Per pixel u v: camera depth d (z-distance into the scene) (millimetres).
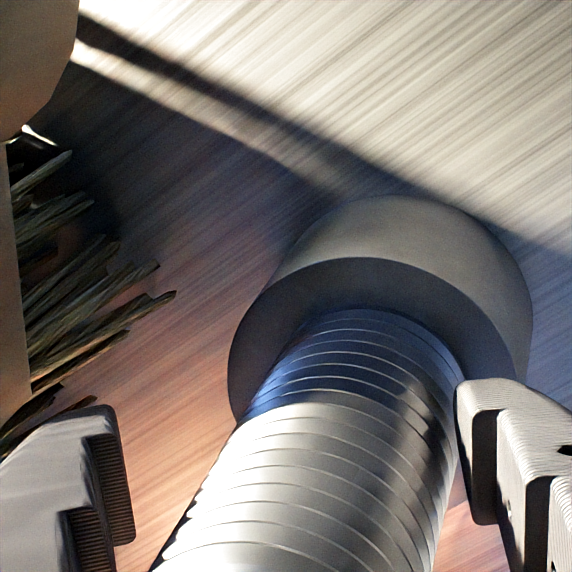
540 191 126
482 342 112
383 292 113
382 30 124
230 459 92
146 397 149
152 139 135
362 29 124
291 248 136
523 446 85
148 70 132
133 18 130
